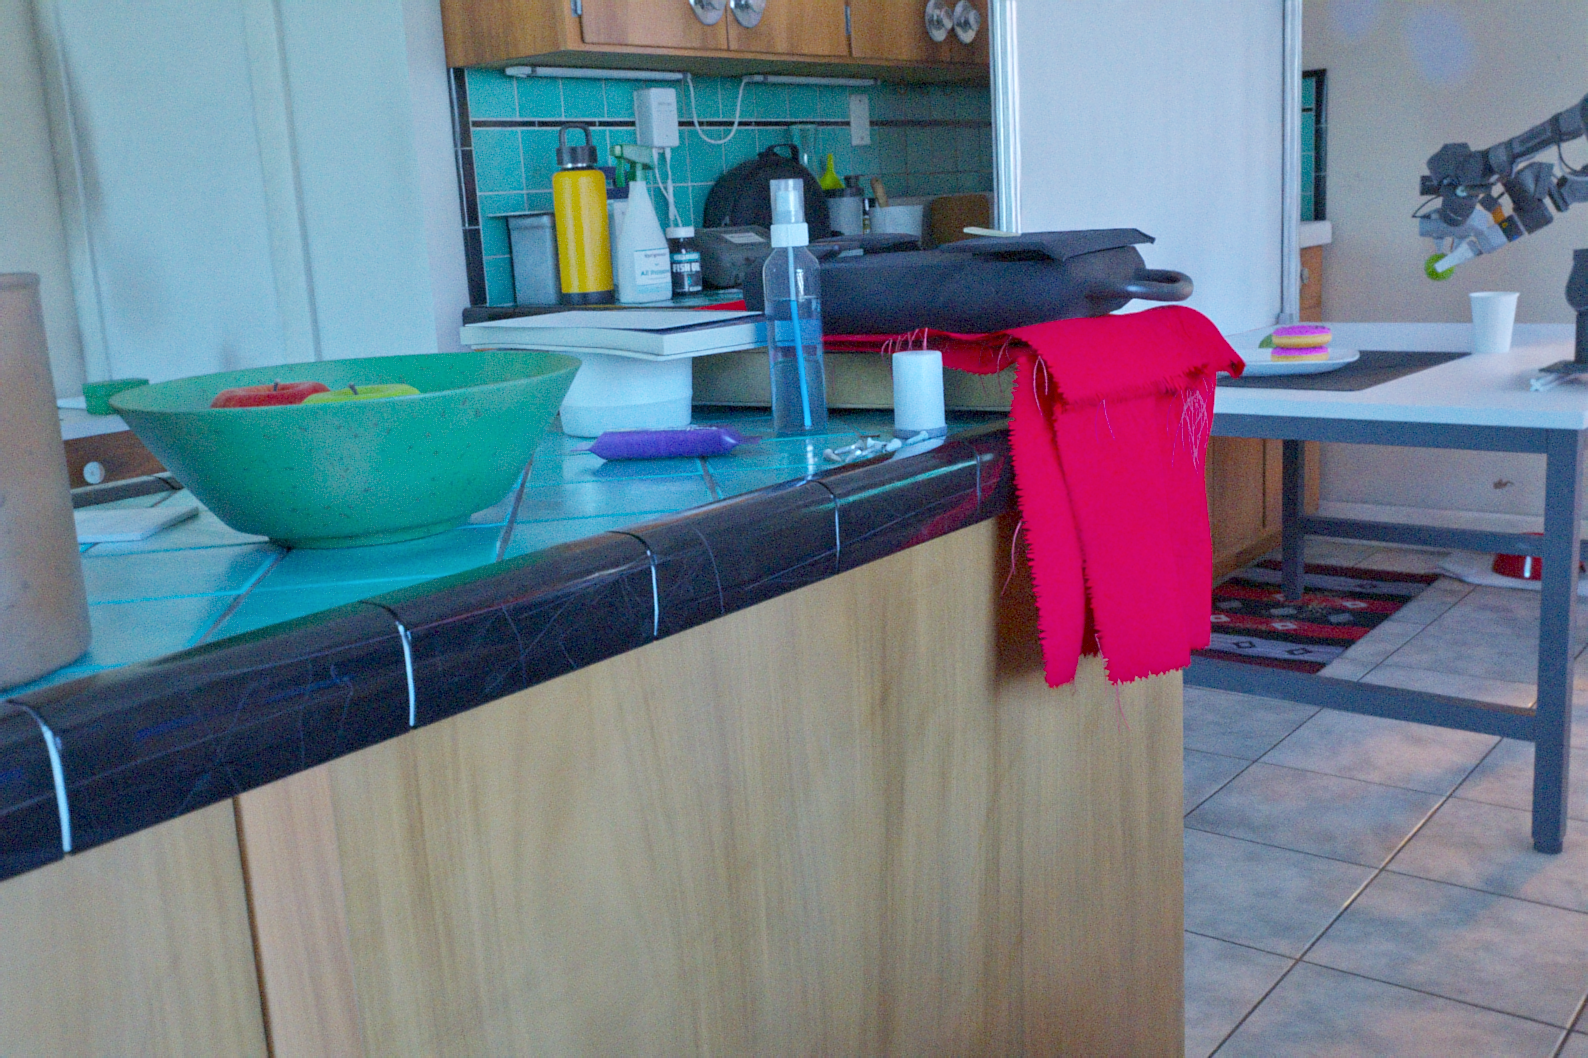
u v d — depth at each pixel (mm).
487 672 667
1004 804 1052
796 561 829
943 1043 1016
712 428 997
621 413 1100
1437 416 2417
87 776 531
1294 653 3520
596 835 747
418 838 662
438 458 749
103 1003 557
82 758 529
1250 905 2336
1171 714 1251
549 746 718
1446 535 3669
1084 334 1009
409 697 636
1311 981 2108
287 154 2830
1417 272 4281
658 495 877
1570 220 4021
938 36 3260
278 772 592
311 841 613
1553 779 2420
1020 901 1081
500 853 700
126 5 3079
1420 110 4194
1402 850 2492
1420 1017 2004
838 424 1109
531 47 2529
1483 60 4074
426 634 640
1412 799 2689
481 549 764
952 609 980
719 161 3214
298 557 770
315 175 2818
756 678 832
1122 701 1180
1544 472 4180
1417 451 4376
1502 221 2977
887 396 1127
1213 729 3085
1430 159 2824
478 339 1159
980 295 1092
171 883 574
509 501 888
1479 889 2347
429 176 2657
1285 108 3741
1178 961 1303
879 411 1163
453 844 678
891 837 947
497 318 2679
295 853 608
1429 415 2424
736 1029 844
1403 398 2510
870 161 3621
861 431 1072
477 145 2721
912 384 1018
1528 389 2527
